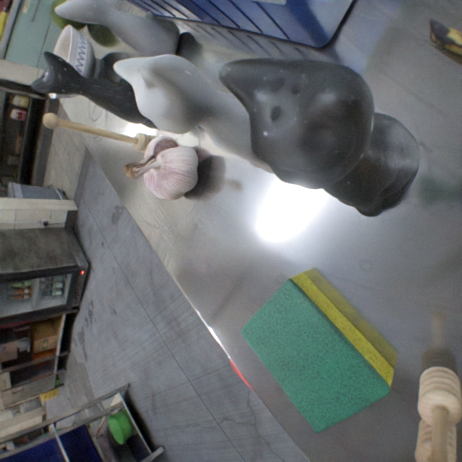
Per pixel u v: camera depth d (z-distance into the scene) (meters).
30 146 4.063
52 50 1.222
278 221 0.176
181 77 0.089
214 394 1.281
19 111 3.246
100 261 2.120
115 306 1.967
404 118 0.125
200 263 0.227
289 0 0.112
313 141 0.052
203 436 1.354
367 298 0.140
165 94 0.089
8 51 1.077
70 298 2.281
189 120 0.104
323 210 0.156
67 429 1.672
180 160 0.197
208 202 0.219
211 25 0.212
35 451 1.491
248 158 0.145
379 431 0.134
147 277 1.642
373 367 0.120
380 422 0.134
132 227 1.747
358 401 0.121
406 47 0.121
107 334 2.100
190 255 0.235
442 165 0.115
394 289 0.131
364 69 0.136
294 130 0.053
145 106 0.097
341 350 0.127
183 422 1.467
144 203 0.283
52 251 2.132
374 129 0.084
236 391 1.184
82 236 2.385
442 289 0.117
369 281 0.139
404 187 0.120
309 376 0.138
